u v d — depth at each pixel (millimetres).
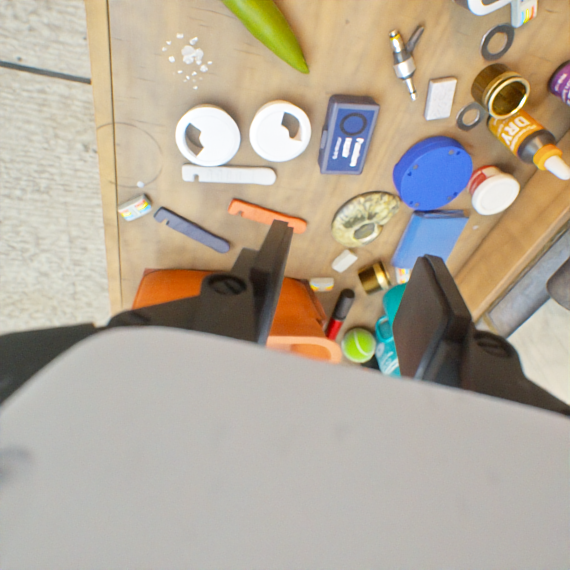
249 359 62
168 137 467
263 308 101
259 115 442
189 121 432
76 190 1475
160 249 587
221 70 423
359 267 686
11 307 1853
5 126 1274
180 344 62
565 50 467
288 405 54
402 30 422
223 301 88
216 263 626
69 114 1278
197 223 564
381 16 409
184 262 614
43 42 1129
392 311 716
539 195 582
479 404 64
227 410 51
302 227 588
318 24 406
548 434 60
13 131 1289
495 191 552
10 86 1195
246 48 411
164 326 85
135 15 376
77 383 51
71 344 78
